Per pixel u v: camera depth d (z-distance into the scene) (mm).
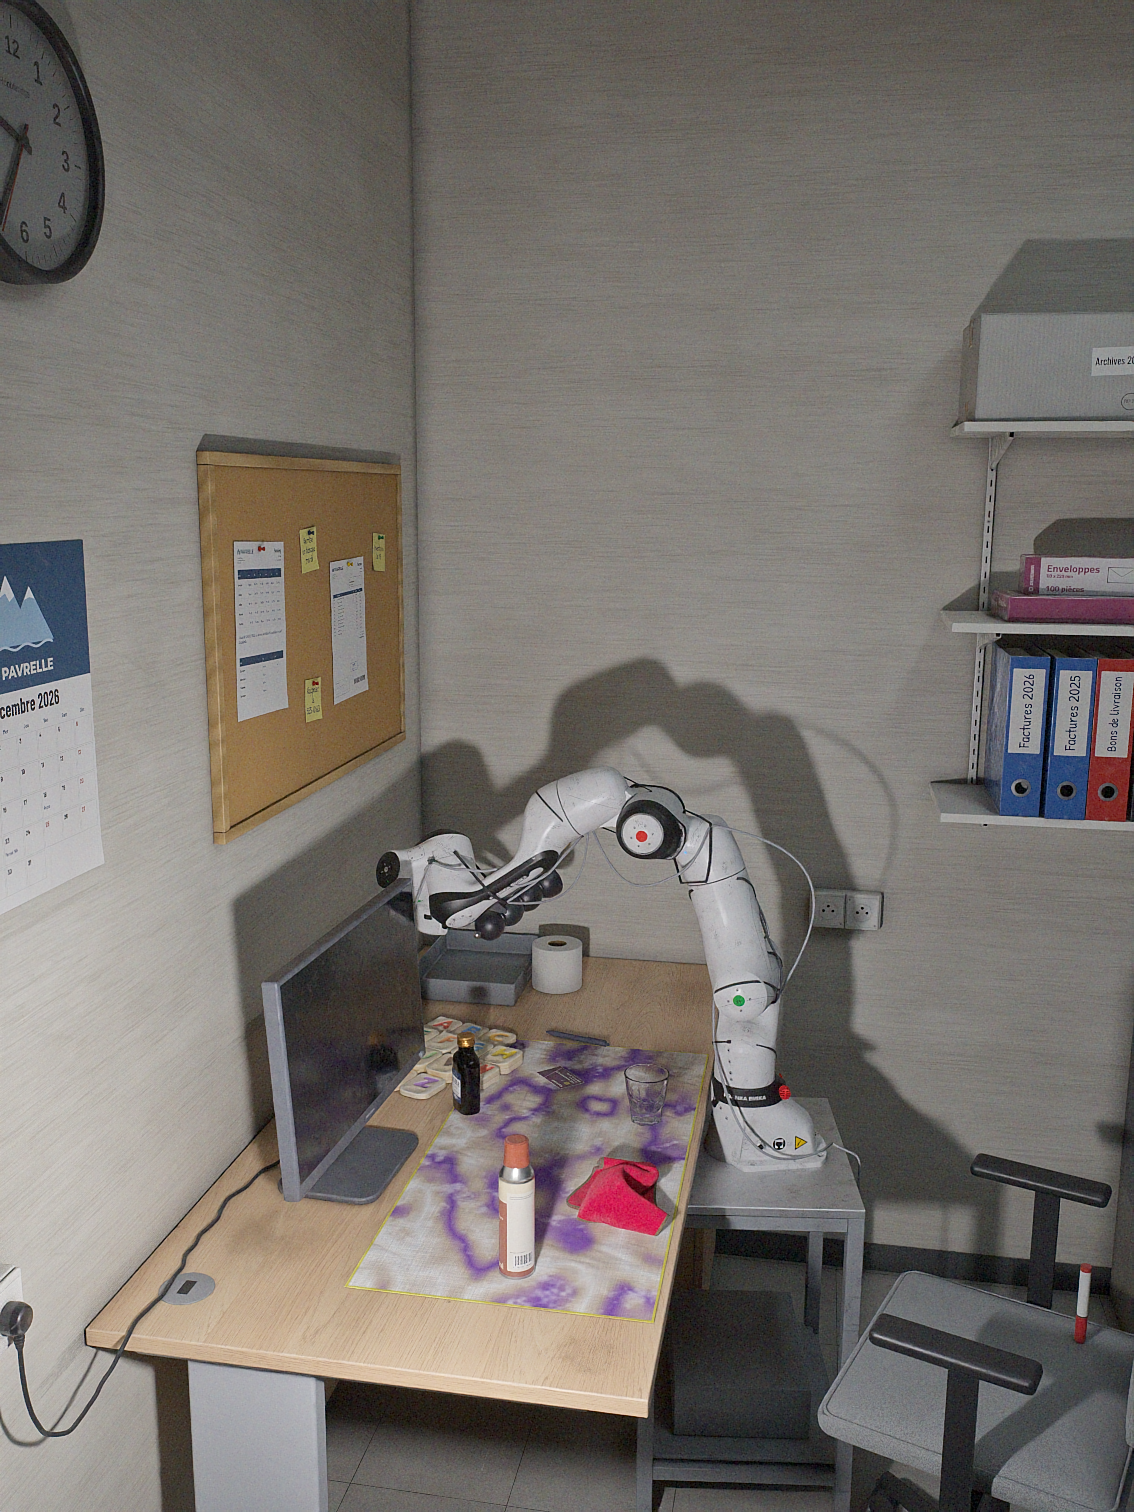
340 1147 2055
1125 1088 3036
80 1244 1759
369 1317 1797
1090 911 2977
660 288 2899
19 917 1592
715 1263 3250
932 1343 1863
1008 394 2538
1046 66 2685
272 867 2338
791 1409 2416
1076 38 2667
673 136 2838
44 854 1637
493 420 3018
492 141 2907
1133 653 2667
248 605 2157
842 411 2878
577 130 2871
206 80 1973
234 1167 2194
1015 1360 1828
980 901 3018
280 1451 1796
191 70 1927
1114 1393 2079
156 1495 2002
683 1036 2737
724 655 3021
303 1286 1866
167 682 1931
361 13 2596
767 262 2850
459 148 2922
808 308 2852
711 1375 2445
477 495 3056
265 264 2205
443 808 3211
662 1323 1789
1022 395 2535
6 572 1537
